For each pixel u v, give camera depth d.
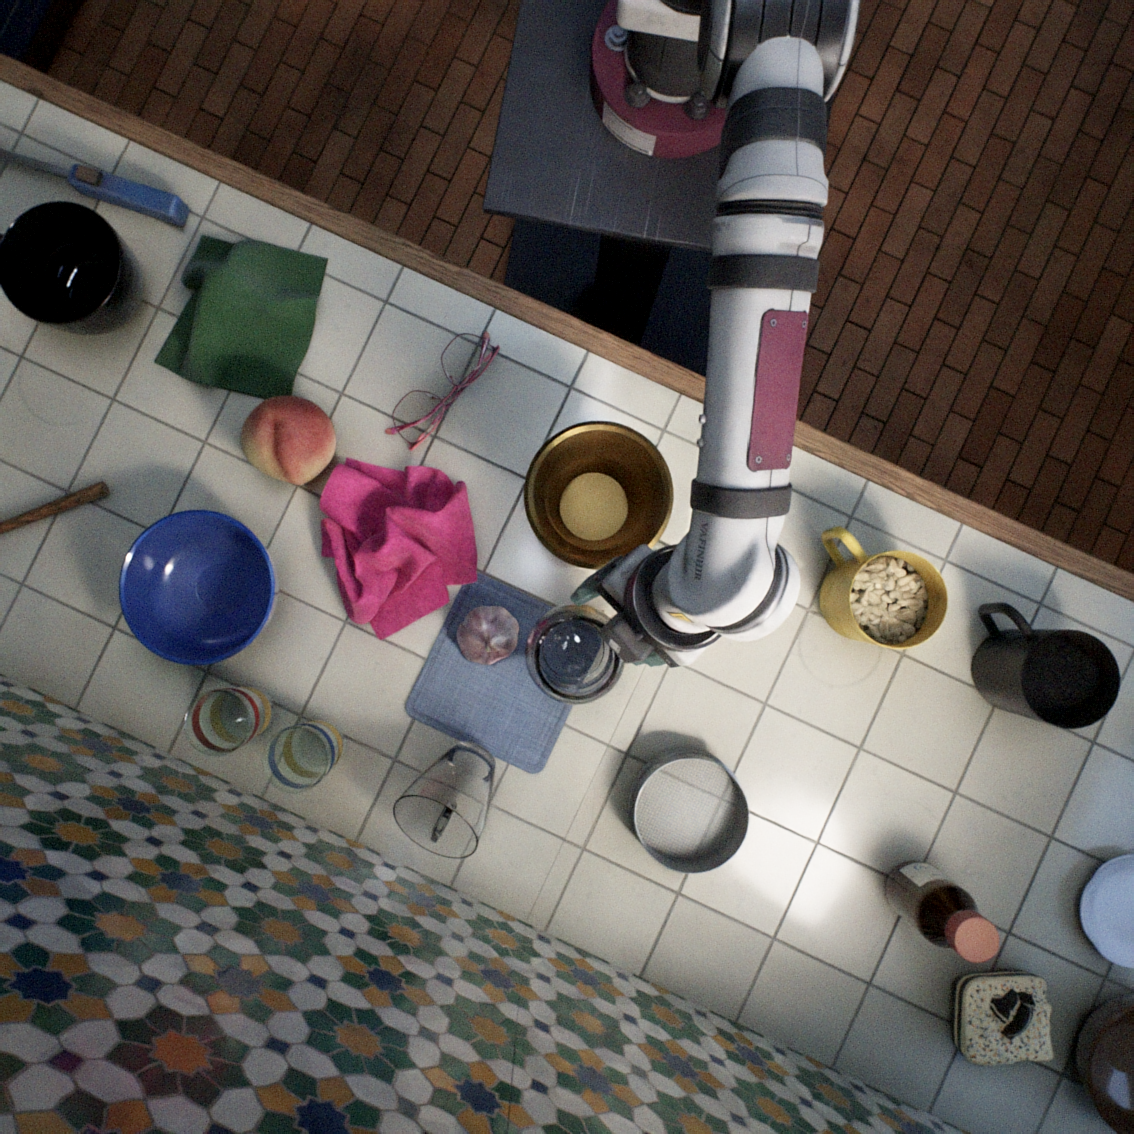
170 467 0.827
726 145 0.414
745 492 0.435
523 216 0.880
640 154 0.881
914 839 0.814
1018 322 1.628
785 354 0.424
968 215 1.628
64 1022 0.418
